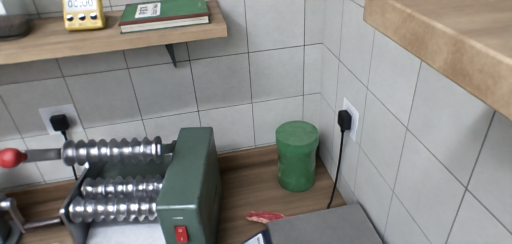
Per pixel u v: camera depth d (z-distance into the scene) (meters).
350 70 0.810
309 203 0.971
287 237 0.764
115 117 0.942
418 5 0.193
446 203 0.542
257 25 0.893
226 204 0.981
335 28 0.857
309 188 1.013
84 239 0.797
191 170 0.749
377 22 0.222
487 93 0.145
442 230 0.562
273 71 0.972
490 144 0.438
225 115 1.014
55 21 0.746
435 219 0.576
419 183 0.606
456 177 0.510
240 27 0.886
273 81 0.989
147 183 0.794
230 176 1.075
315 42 0.953
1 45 0.637
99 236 0.809
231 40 0.899
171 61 0.894
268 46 0.930
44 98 0.872
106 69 0.868
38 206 1.004
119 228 0.817
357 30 0.744
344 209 0.823
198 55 0.901
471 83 0.153
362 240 0.750
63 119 0.887
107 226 0.821
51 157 0.690
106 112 0.928
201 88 0.952
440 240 0.572
